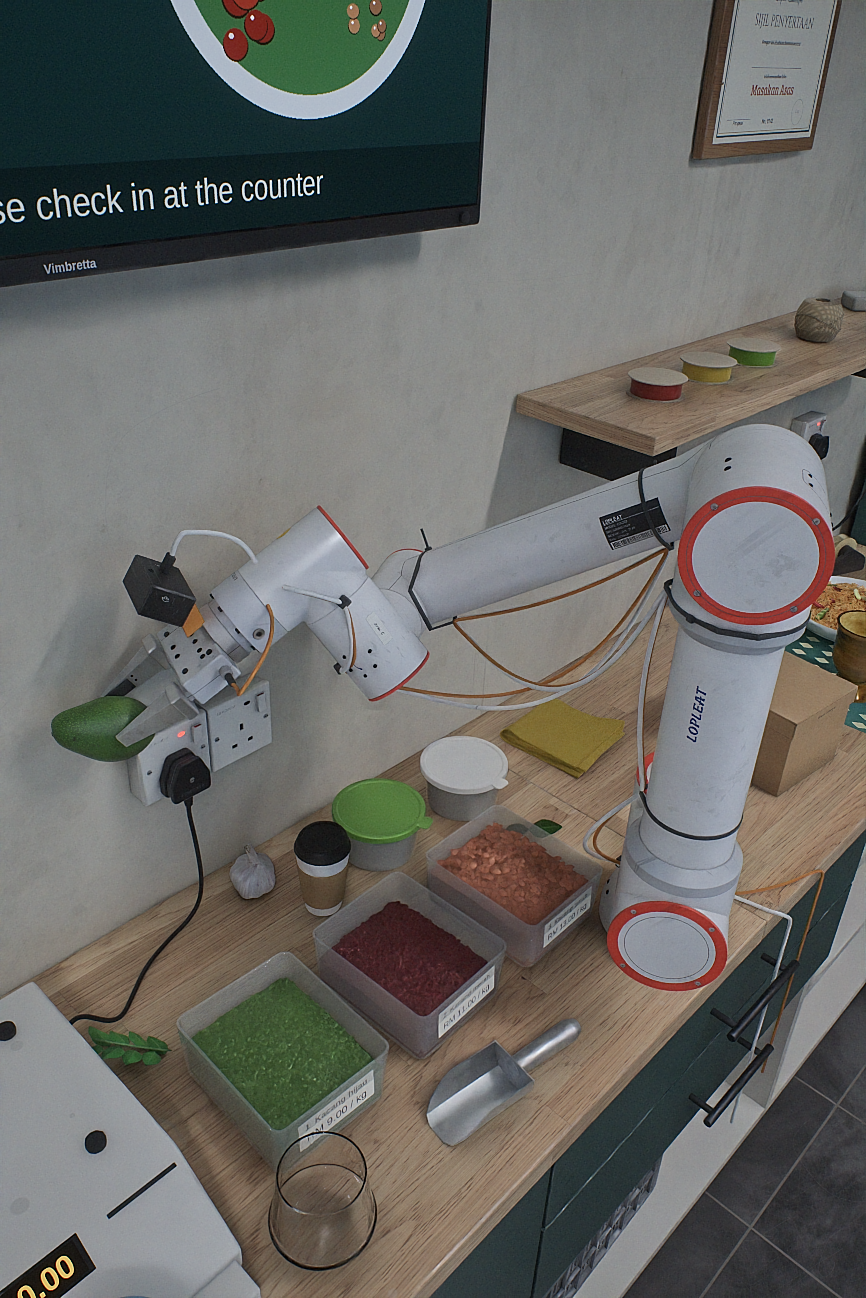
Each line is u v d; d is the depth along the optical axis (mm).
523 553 1033
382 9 918
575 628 1743
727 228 1612
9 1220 830
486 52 1025
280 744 1306
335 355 1127
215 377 1025
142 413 980
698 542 805
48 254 785
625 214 1408
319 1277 884
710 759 915
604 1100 1058
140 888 1222
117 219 814
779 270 1786
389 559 1146
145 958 1175
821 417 2071
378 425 1217
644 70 1323
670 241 1511
